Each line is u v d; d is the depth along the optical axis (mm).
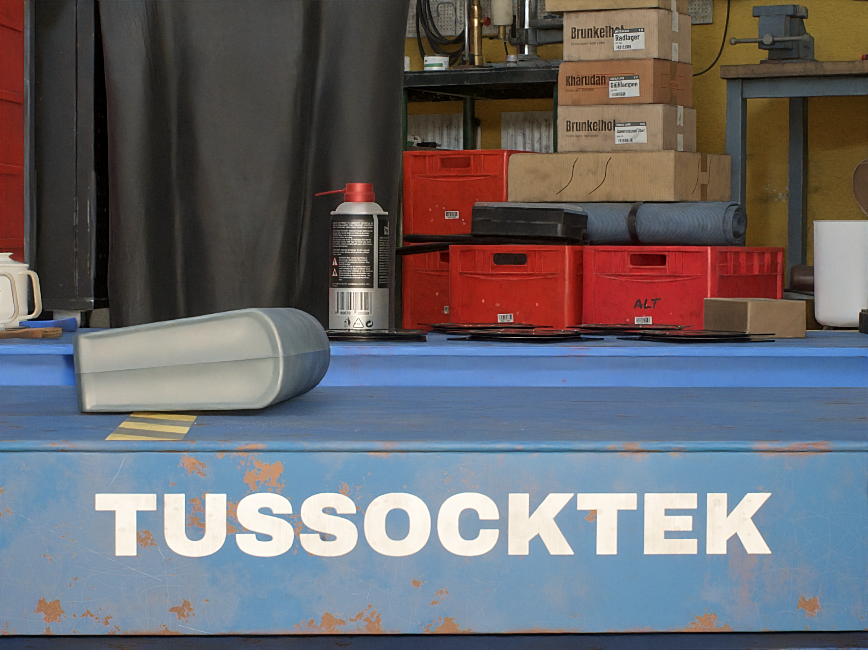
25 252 4954
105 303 5234
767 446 1569
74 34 5099
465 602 1560
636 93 6417
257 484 1548
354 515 1553
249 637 1664
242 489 1547
